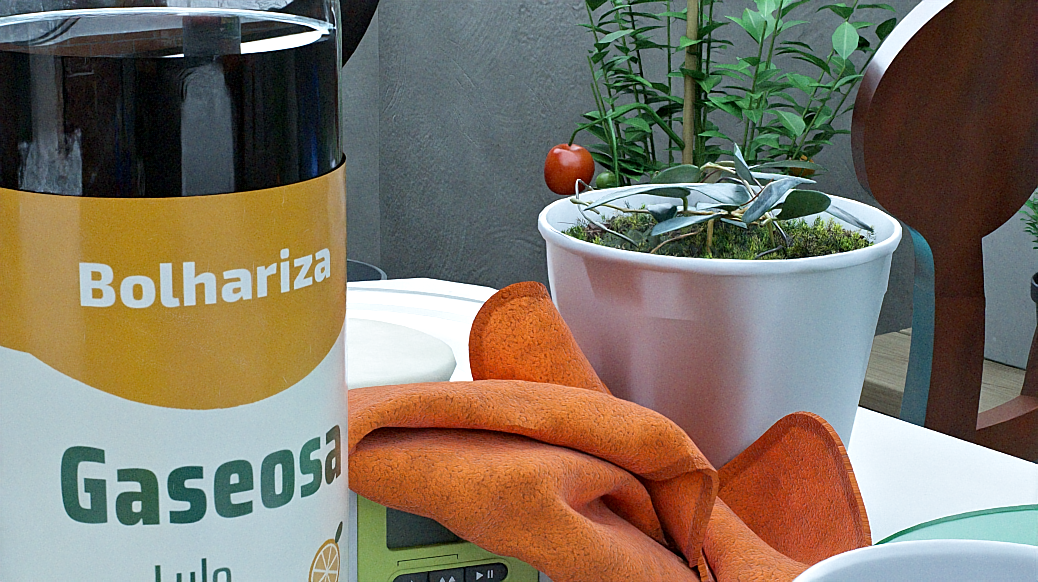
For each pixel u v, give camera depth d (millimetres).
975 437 1263
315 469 515
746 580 618
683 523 627
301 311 501
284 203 491
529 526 599
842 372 686
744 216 696
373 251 3308
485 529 599
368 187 3277
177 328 483
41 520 499
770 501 674
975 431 1252
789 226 739
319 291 506
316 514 518
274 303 494
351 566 623
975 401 1243
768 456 670
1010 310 2042
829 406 688
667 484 632
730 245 707
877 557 450
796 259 657
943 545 455
